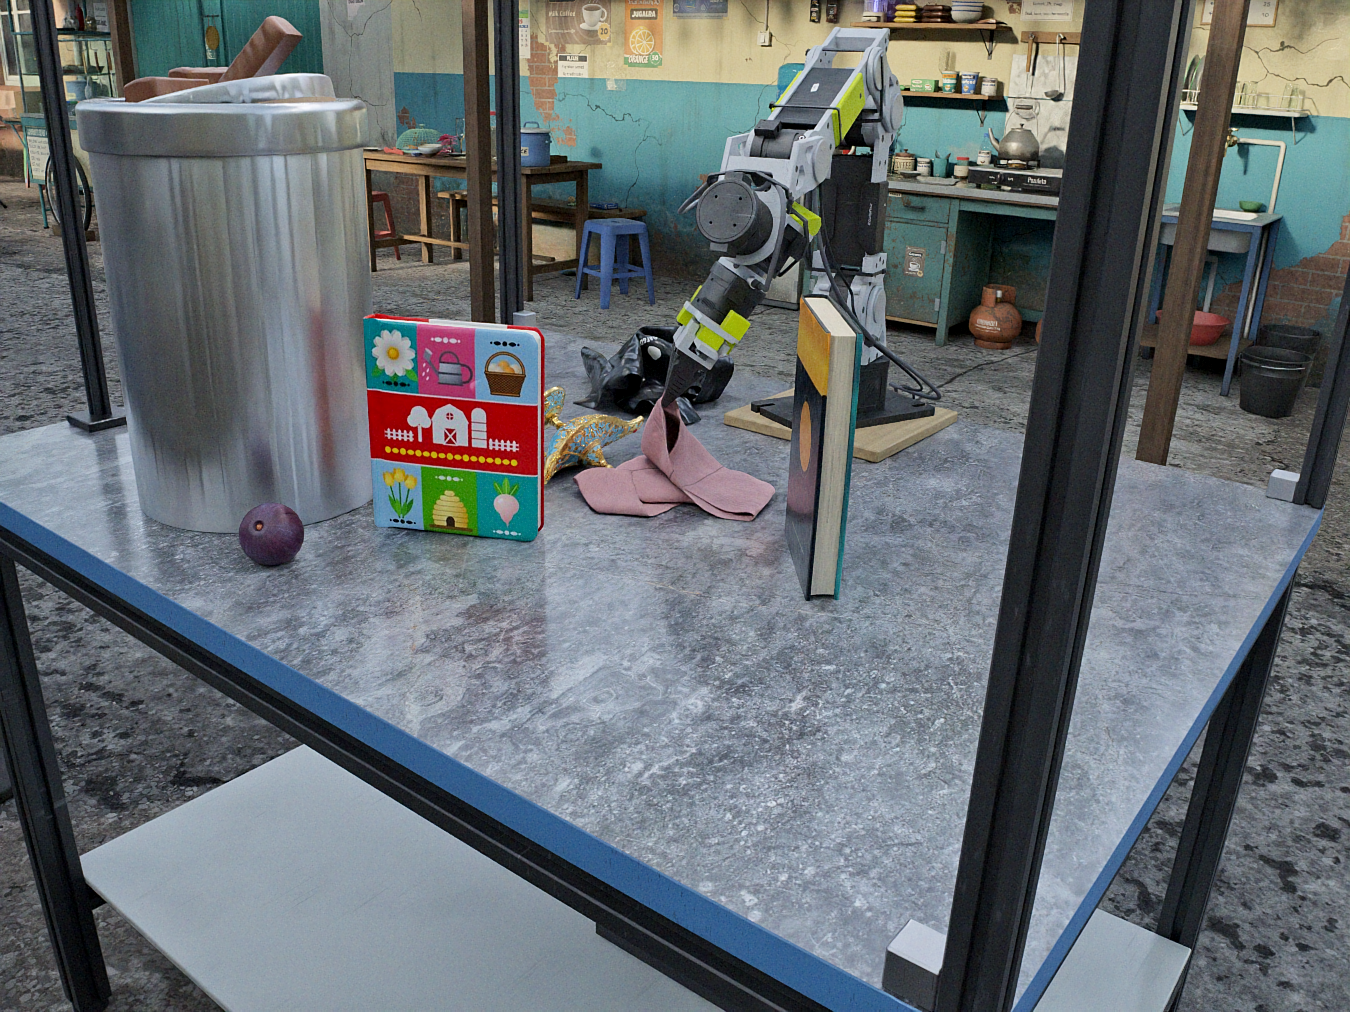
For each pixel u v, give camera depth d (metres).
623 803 0.692
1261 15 4.774
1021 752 0.468
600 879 0.671
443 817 0.779
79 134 0.973
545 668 0.844
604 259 6.112
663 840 0.660
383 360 1.021
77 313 1.314
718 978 0.645
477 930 1.421
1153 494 1.238
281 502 1.065
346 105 1.006
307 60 8.813
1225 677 0.881
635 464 1.216
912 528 1.124
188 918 1.418
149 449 1.052
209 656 0.938
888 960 0.548
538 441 1.042
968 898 0.505
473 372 1.009
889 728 0.780
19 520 1.103
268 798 1.660
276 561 0.984
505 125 1.794
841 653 0.879
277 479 1.055
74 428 1.346
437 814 0.783
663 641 0.889
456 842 1.582
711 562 1.034
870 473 1.274
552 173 6.238
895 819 0.684
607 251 6.098
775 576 1.009
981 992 0.516
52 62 1.211
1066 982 1.361
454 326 1.015
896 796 0.706
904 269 5.578
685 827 0.672
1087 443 0.414
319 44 8.681
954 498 1.207
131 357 1.023
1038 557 0.445
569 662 0.854
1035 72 5.441
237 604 0.926
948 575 1.021
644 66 6.821
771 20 6.224
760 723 0.782
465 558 1.026
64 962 1.499
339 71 8.515
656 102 6.841
